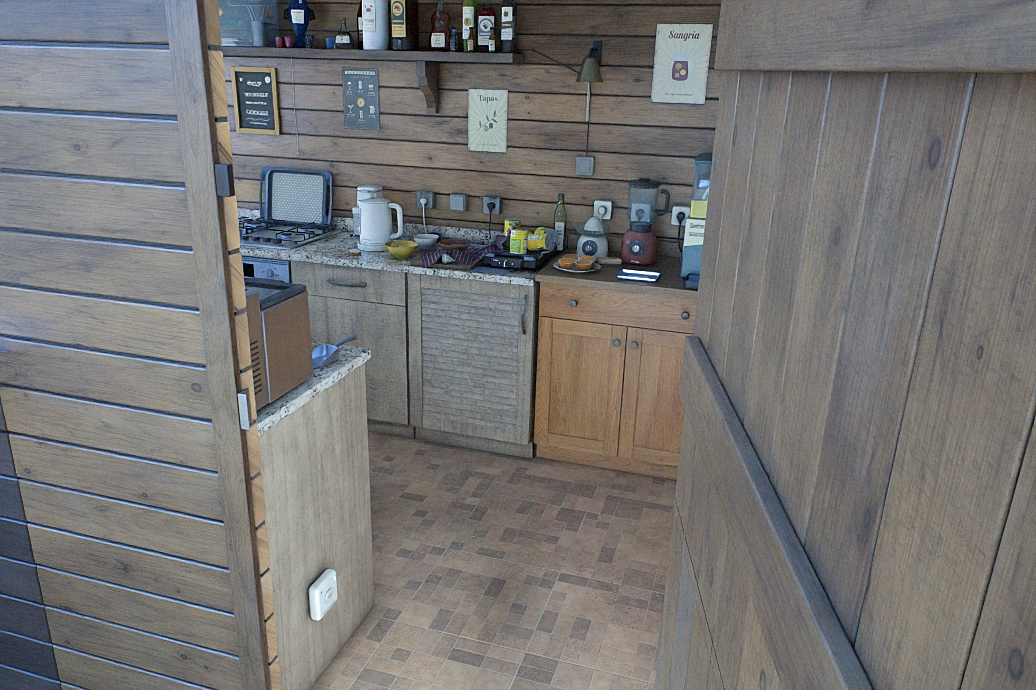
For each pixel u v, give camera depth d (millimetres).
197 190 1518
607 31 3539
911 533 477
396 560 2956
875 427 536
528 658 2485
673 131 3589
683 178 3642
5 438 1937
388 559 2961
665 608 1398
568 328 3445
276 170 4255
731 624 912
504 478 3567
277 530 2048
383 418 3857
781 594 662
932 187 470
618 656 2504
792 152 757
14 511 2015
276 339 1969
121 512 1898
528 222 3934
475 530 3161
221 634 1929
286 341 2013
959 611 418
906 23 470
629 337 3374
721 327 1040
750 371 883
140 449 1812
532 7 3603
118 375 1759
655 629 2630
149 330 1692
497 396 3637
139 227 1613
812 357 672
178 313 1653
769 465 788
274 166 4264
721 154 1092
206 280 1579
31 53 1557
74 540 1981
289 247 3781
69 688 2184
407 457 3733
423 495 3407
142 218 1603
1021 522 368
